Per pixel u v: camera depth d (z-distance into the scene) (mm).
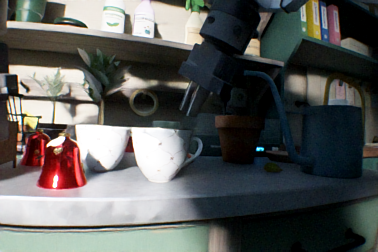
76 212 204
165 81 888
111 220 214
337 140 370
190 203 241
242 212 261
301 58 985
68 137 255
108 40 634
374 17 954
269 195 273
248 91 948
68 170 238
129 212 220
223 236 274
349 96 1181
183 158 296
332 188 310
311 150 403
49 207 197
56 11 764
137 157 290
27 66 731
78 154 253
